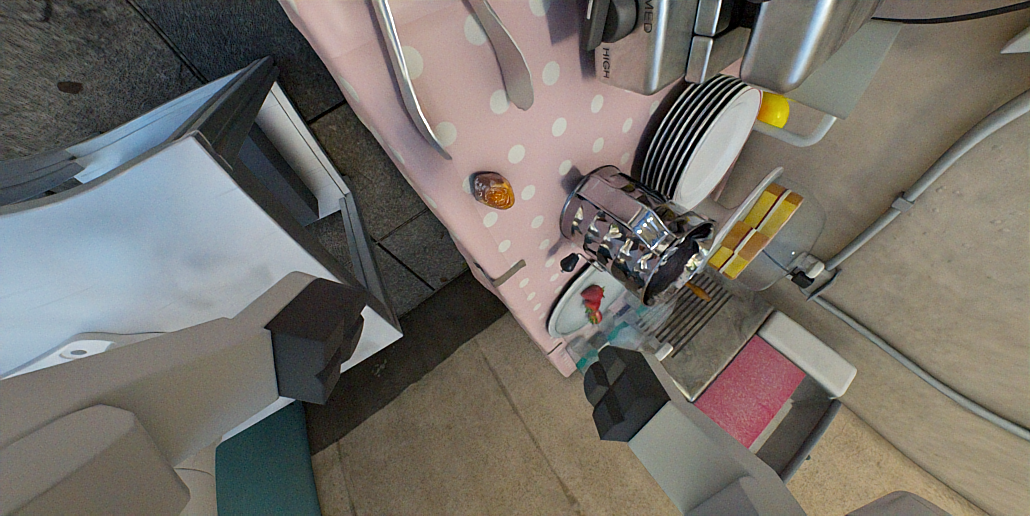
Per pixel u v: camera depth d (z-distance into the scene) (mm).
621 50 158
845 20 114
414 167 170
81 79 357
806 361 586
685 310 741
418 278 1269
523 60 137
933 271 377
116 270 167
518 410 977
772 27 115
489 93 169
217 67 492
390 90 134
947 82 262
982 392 378
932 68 268
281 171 519
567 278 419
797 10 102
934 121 293
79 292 155
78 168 337
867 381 607
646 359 66
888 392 558
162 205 172
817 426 509
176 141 164
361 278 501
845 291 561
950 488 512
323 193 669
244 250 231
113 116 408
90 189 135
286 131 545
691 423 50
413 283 1262
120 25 355
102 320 173
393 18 117
